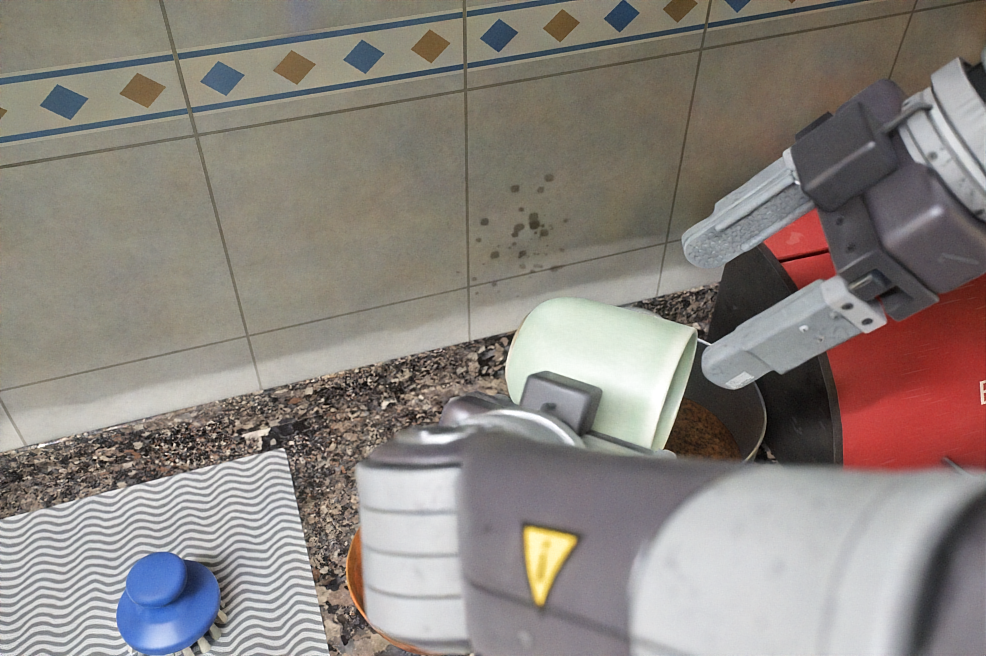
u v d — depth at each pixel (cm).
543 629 21.7
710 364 43.8
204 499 80.4
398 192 73.2
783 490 18.1
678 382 55.3
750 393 77.9
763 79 77.7
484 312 85.7
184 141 64.4
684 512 19.2
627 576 19.4
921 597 14.4
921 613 14.3
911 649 14.1
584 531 21.1
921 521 15.1
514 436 28.9
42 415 76.8
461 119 70.5
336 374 84.5
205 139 64.8
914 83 83.8
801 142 40.9
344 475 82.3
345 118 67.2
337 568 75.5
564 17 67.5
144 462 83.4
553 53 69.2
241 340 78.3
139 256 69.5
